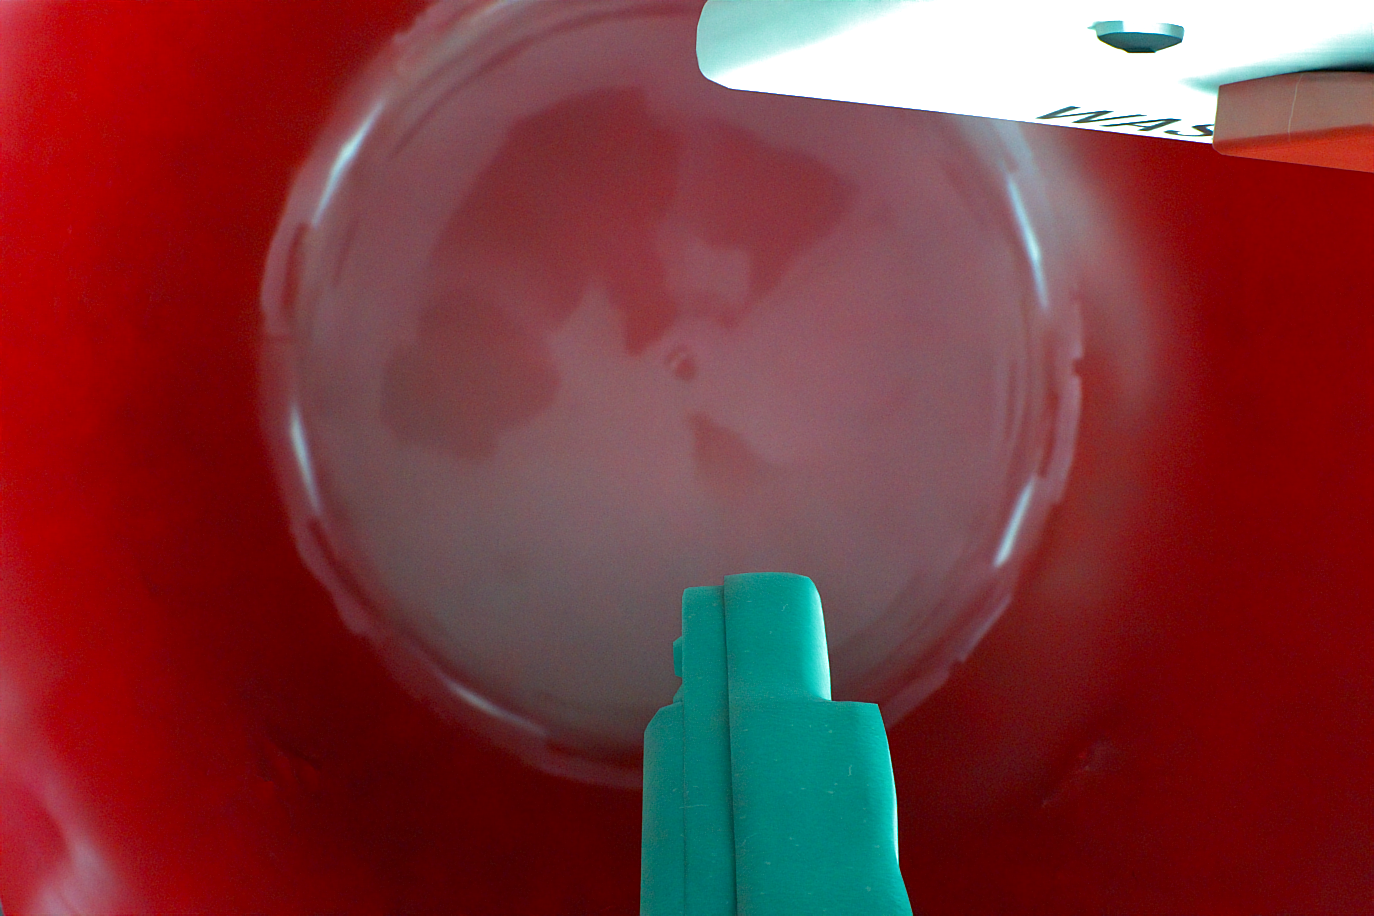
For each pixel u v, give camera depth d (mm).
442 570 417
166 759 347
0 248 317
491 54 412
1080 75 174
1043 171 438
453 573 418
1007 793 427
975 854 420
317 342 407
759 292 429
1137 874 404
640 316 423
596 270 420
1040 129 435
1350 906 378
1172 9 146
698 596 184
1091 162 434
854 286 435
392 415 412
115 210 356
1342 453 412
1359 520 408
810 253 432
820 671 176
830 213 432
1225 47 158
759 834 152
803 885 146
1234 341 428
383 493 413
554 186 417
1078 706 432
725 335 428
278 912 349
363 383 411
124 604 355
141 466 371
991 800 427
